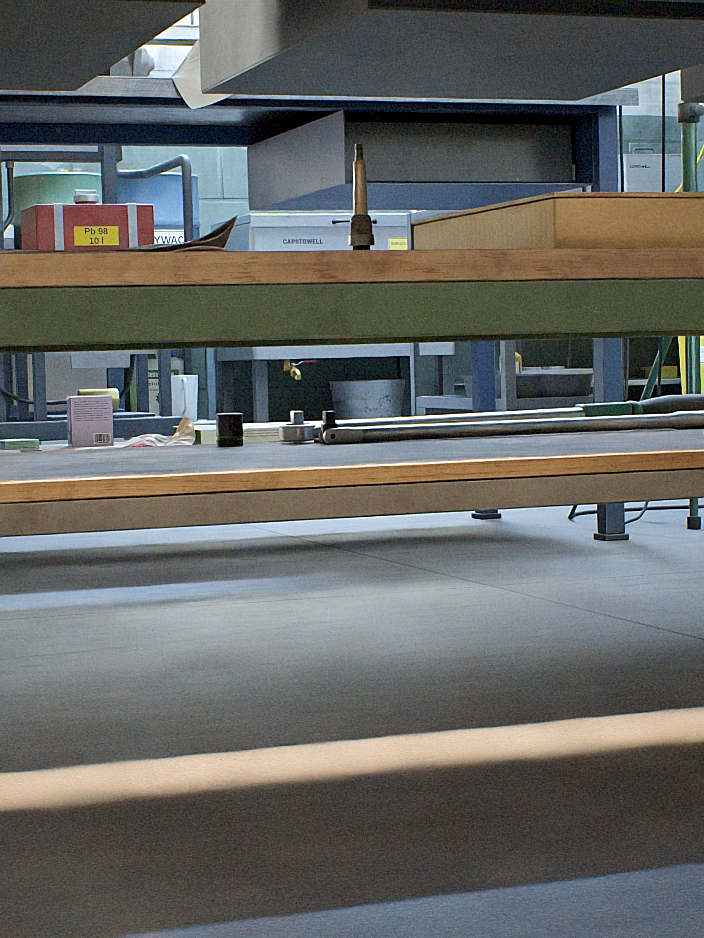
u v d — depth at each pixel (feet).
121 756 5.990
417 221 4.434
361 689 7.078
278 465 6.204
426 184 11.912
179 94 11.212
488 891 4.375
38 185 23.631
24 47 6.582
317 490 6.001
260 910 4.274
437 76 7.536
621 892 4.338
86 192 17.638
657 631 8.327
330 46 6.738
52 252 3.591
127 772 5.753
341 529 13.681
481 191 12.537
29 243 17.486
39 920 4.244
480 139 12.212
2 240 18.879
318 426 7.798
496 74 7.525
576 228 3.785
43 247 17.189
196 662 7.819
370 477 6.056
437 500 6.133
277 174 12.971
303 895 4.384
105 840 4.940
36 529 5.722
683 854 4.649
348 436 7.635
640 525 13.356
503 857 4.667
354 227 4.859
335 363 26.253
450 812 5.140
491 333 3.678
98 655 8.079
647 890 4.348
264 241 23.767
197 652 8.087
